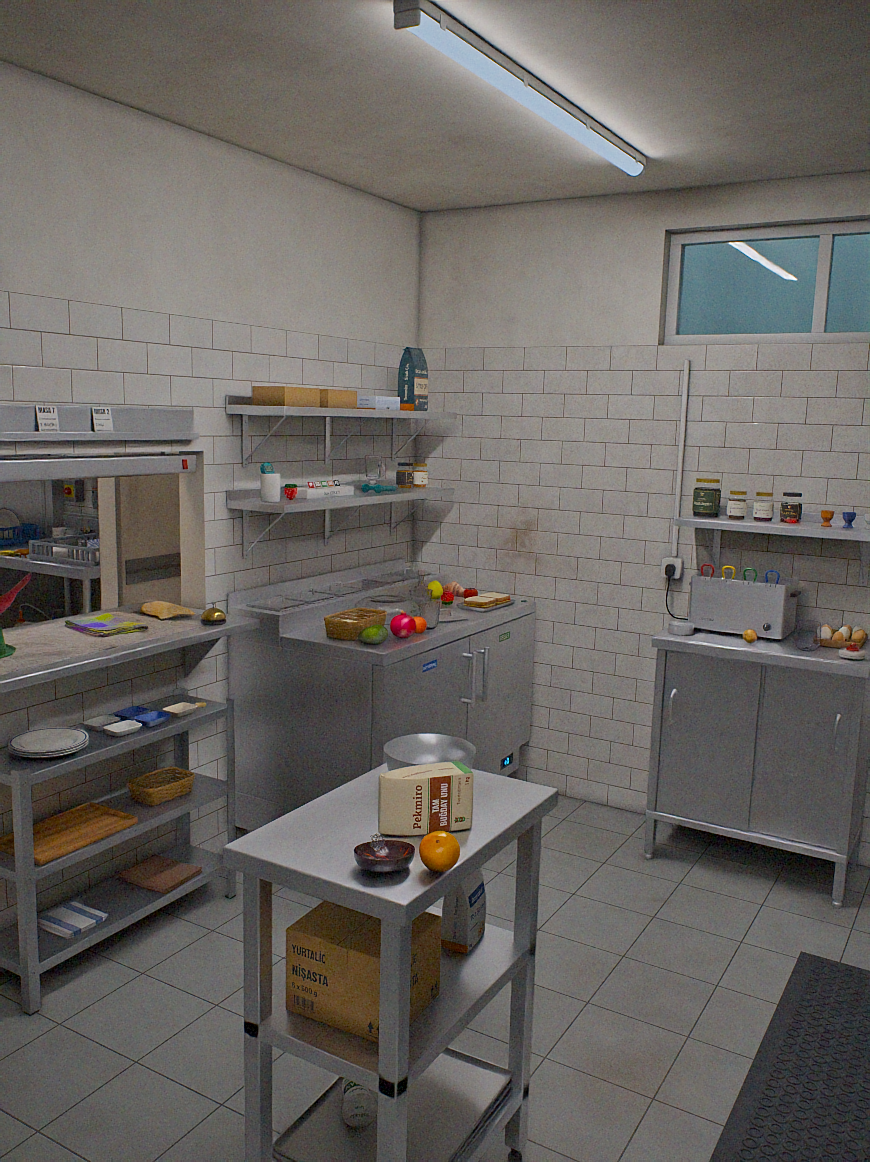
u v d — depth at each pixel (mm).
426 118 3043
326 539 4104
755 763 3612
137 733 3030
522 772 4573
